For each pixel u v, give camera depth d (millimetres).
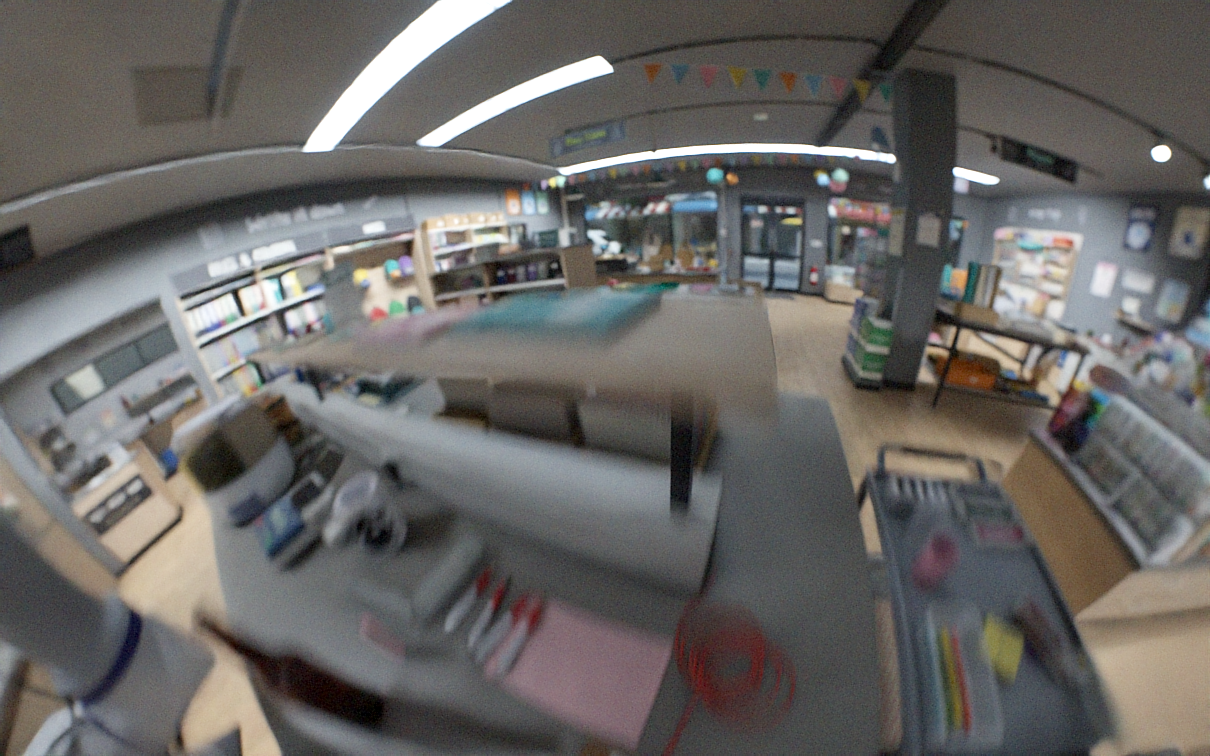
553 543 487
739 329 250
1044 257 2127
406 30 812
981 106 1023
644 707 271
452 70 1374
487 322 309
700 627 355
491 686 294
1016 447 1484
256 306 1975
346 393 1198
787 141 3514
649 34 1303
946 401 2205
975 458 498
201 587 947
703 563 367
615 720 260
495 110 2224
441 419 770
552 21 1085
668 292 3635
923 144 1344
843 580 368
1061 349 1239
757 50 1388
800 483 555
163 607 693
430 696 272
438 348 296
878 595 610
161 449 2046
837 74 1464
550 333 267
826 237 5492
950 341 3174
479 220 4751
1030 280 2571
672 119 3034
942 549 342
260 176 1480
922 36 674
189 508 1598
